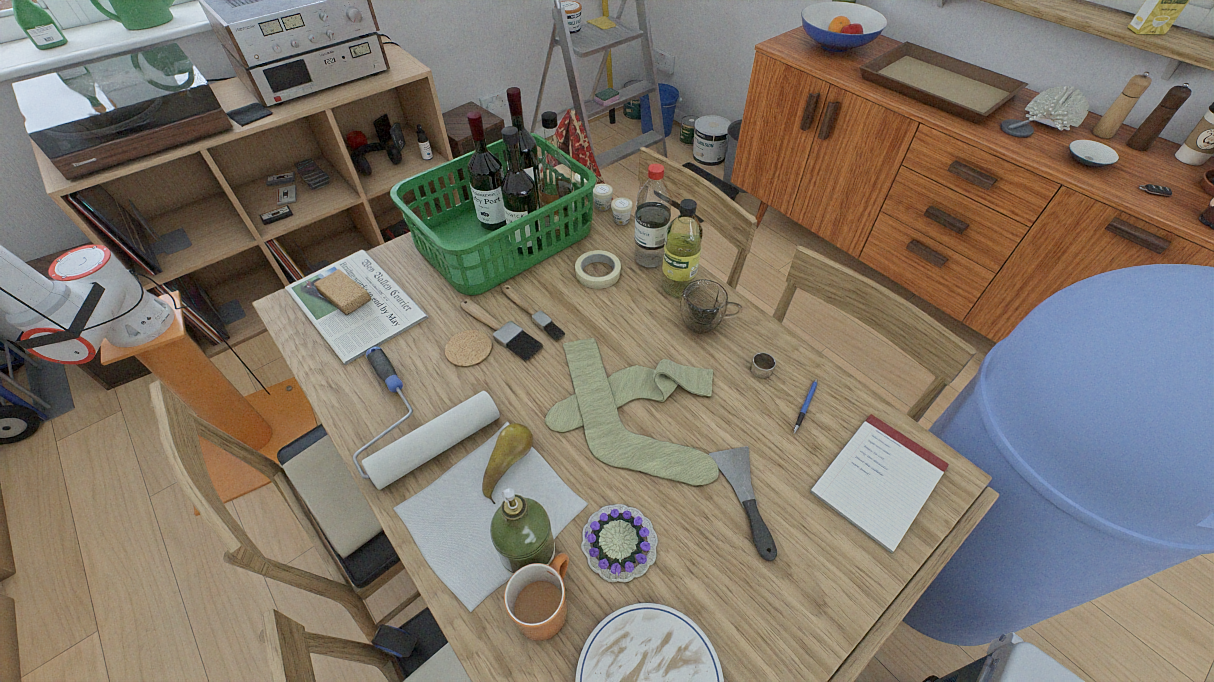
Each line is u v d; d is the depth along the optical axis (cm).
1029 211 159.0
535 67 273.9
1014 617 124.6
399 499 93.0
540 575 80.0
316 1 169.1
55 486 173.8
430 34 232.0
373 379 108.7
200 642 146.1
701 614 81.8
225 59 192.5
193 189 203.1
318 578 103.4
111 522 166.6
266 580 156.1
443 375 109.4
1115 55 161.8
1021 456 98.2
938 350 113.4
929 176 176.1
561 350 113.5
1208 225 135.0
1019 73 181.6
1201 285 83.5
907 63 189.6
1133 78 150.2
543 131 299.0
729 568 86.0
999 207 164.6
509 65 264.1
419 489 94.1
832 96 188.0
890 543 87.7
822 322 219.2
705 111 296.0
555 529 89.7
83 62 170.3
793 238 251.7
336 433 101.0
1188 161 152.0
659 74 308.7
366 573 113.7
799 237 252.2
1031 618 124.1
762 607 82.4
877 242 202.7
